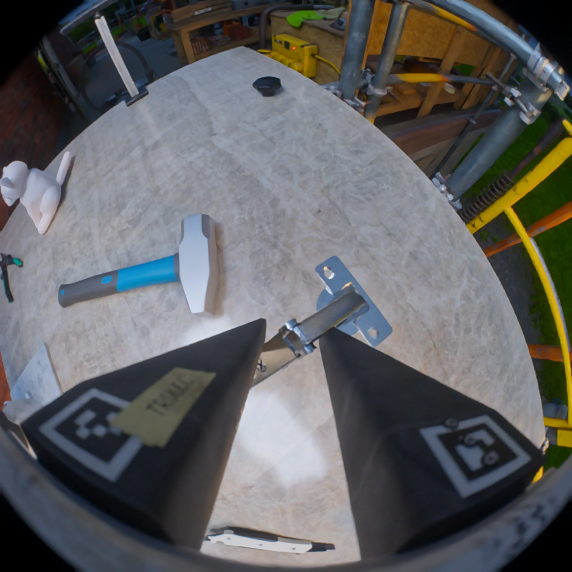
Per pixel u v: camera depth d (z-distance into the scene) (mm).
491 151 269
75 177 333
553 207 4283
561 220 235
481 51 625
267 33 1592
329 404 254
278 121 340
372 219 300
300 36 716
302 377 261
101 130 363
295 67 810
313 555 197
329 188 310
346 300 139
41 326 269
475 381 254
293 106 350
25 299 279
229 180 314
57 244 300
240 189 310
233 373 62
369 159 323
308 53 730
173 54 1780
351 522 214
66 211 315
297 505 223
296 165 318
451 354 263
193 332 271
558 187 4582
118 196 315
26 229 314
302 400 255
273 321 274
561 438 216
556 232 4062
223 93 364
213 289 262
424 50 673
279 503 224
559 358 349
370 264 288
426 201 308
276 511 221
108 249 295
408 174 318
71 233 304
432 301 278
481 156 296
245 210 303
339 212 302
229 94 362
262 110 347
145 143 339
